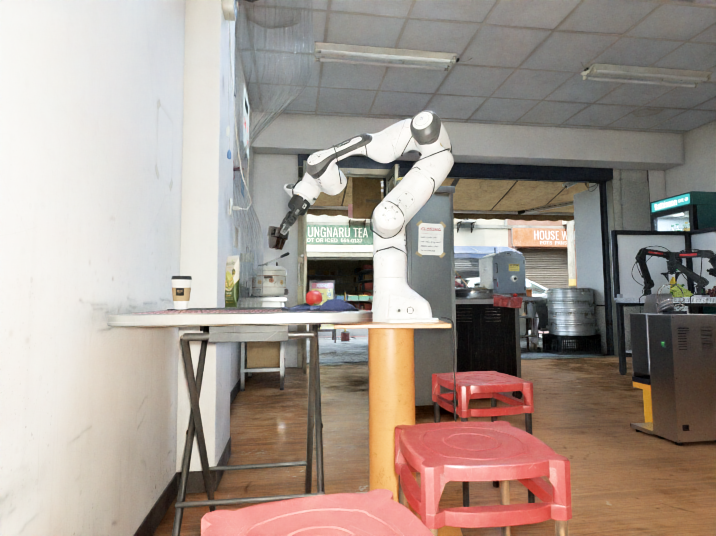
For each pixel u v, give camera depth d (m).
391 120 5.321
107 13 1.139
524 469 0.831
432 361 2.930
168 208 1.699
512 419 2.885
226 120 2.145
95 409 1.076
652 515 1.603
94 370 1.070
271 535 0.591
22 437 0.786
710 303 3.560
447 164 1.462
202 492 1.824
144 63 1.422
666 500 1.720
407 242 2.963
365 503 0.681
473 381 1.674
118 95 1.212
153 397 1.522
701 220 5.003
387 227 1.383
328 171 1.596
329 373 4.736
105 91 1.128
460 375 1.807
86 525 1.030
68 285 0.945
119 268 1.222
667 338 2.415
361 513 0.649
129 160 1.294
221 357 2.013
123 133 1.248
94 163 1.067
